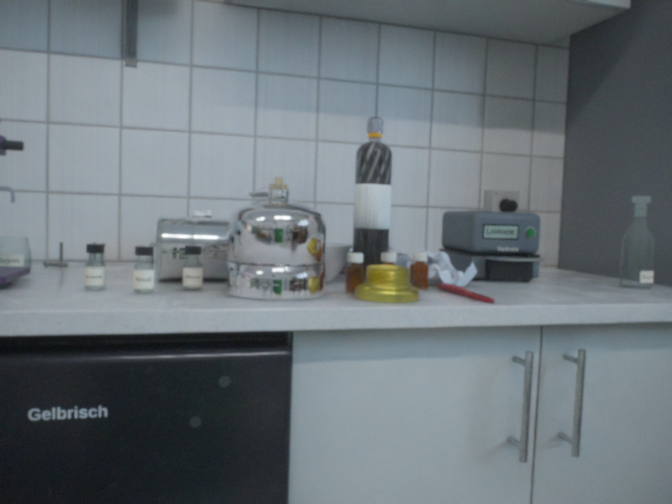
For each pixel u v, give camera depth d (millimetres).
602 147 1435
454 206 1507
